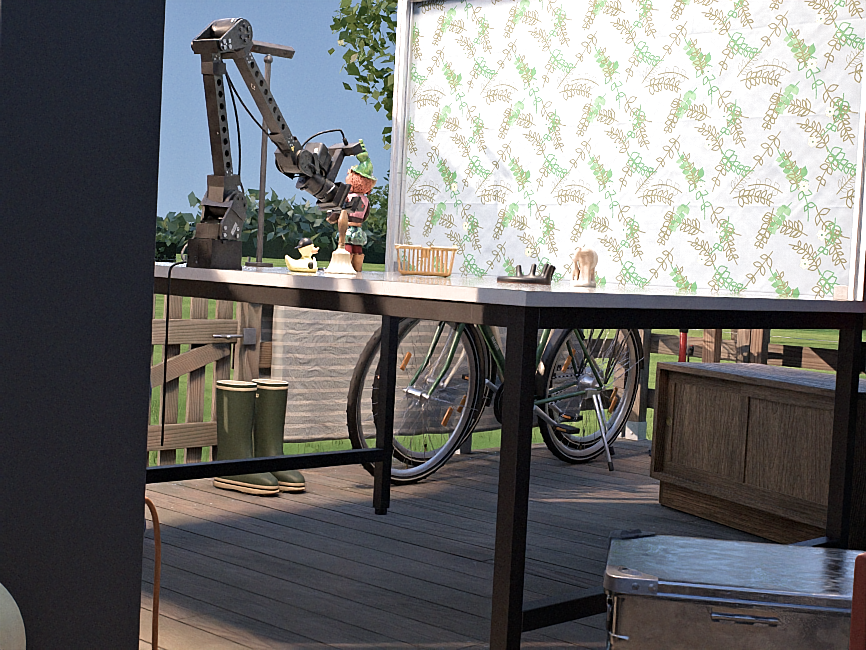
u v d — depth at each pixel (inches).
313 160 133.96
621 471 224.75
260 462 160.69
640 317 104.22
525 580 143.50
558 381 243.95
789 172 135.89
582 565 152.04
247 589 133.56
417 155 173.45
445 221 169.90
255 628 119.86
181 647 112.97
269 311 206.55
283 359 200.62
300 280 111.08
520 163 161.12
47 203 75.36
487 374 226.41
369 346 189.17
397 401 213.00
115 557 80.30
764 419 171.69
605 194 152.18
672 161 145.82
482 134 165.46
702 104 143.15
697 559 93.32
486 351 225.13
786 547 99.10
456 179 168.56
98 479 79.06
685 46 144.66
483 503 188.04
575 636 122.64
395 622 124.26
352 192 156.99
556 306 96.34
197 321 193.27
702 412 185.19
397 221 174.38
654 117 147.49
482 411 226.85
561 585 142.09
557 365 239.78
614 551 94.56
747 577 88.53
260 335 200.89
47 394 76.22
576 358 247.36
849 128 131.31
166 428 190.69
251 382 190.04
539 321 95.70
